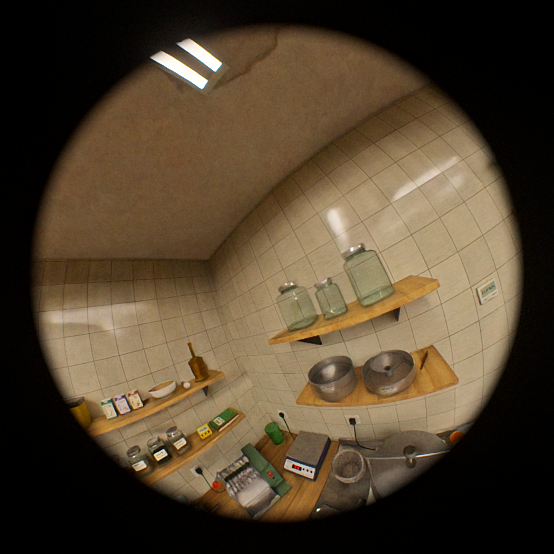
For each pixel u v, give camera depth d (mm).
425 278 260
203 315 945
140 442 223
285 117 359
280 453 531
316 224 610
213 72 134
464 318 238
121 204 358
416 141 283
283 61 153
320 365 561
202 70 118
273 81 216
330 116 376
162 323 687
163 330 673
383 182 415
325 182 566
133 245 587
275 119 359
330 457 399
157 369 532
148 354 535
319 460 376
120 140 174
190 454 282
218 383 758
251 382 941
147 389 429
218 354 881
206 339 872
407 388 238
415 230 364
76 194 174
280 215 726
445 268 298
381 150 389
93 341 318
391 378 308
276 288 758
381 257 454
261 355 853
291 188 676
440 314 307
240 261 930
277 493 226
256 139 423
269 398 836
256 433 687
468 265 235
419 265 364
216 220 798
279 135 433
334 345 571
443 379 169
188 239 827
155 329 636
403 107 256
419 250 361
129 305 562
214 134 340
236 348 1018
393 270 427
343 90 256
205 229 825
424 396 288
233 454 482
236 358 970
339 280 560
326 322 423
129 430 227
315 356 627
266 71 180
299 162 610
